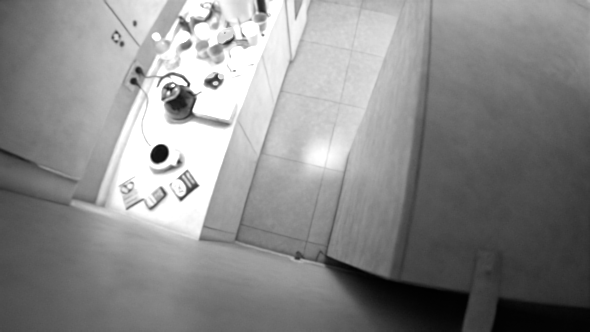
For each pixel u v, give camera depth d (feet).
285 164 7.831
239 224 7.423
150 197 4.635
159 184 4.767
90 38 2.542
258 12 5.577
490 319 1.229
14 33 1.696
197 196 4.700
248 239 7.316
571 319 2.711
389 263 1.377
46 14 1.936
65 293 0.675
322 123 8.128
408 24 2.296
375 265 1.659
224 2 4.981
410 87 1.808
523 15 1.765
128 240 2.082
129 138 5.017
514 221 1.369
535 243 1.331
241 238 7.325
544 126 1.515
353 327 1.350
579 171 1.432
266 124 7.549
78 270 0.920
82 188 4.113
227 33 5.334
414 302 2.969
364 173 3.320
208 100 4.935
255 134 6.750
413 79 1.760
